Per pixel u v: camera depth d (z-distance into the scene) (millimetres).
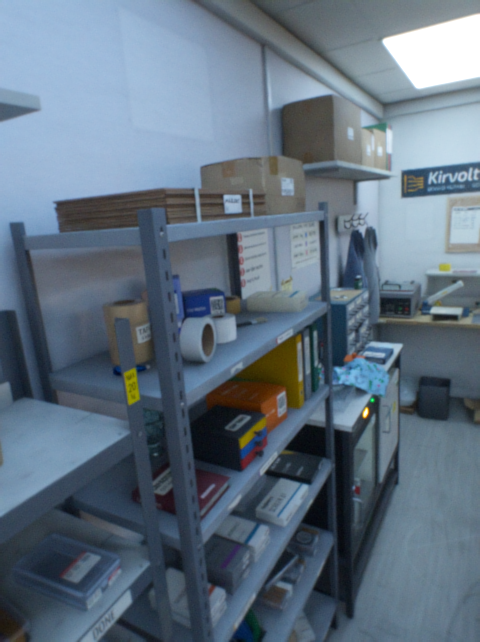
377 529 2306
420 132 3608
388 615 1919
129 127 1235
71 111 1066
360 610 1953
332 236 2840
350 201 3147
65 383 965
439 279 3813
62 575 774
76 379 962
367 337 2399
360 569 2051
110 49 1160
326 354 1610
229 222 941
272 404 1308
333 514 1734
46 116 1008
